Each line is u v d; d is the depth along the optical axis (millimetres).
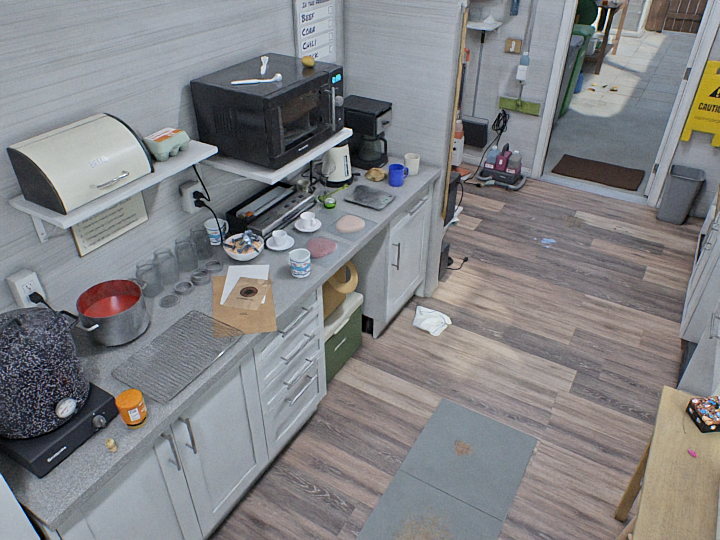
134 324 1881
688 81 4059
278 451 2616
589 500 2443
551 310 3509
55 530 1468
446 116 2915
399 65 2908
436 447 2658
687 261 3967
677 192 4252
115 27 1830
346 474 2540
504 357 3164
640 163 5315
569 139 5783
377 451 2643
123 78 1913
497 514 2381
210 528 2158
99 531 1628
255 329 1982
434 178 3028
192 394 1738
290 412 2474
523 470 2558
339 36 2956
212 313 2054
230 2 2227
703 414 1824
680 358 3168
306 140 2241
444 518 2365
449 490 2472
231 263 2317
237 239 2348
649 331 3354
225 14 2224
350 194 2785
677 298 3618
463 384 2994
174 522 1948
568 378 3035
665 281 3769
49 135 1676
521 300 3589
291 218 2573
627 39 9353
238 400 2071
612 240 4188
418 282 3448
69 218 1607
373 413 2828
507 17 4479
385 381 3007
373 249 2934
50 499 1441
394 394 2933
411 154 3011
